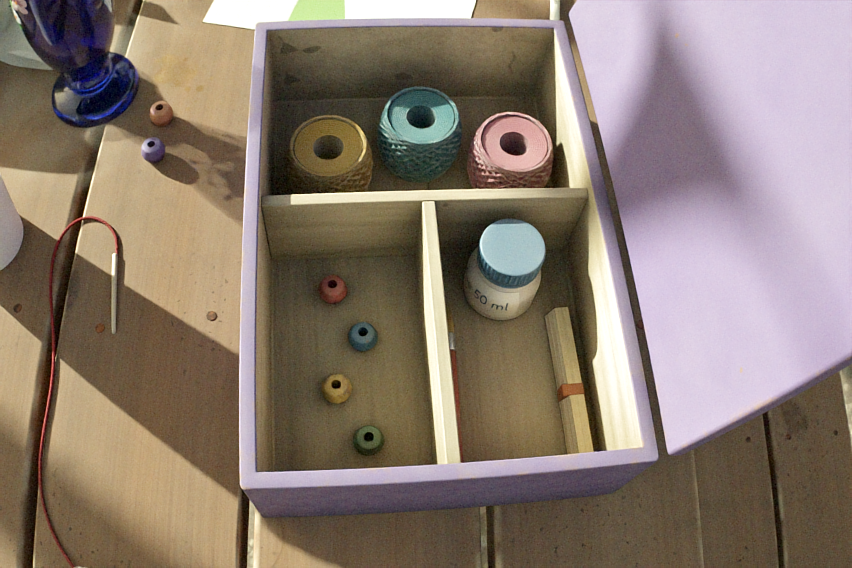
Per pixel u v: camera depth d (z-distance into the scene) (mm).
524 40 551
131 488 452
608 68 482
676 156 408
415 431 480
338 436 475
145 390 483
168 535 442
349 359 499
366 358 500
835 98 294
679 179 405
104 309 506
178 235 536
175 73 604
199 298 516
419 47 550
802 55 314
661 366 409
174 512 449
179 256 529
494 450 478
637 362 427
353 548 449
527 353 510
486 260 471
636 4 451
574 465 397
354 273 527
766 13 337
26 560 429
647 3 440
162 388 484
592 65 502
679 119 407
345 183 513
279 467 463
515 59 569
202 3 643
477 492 424
